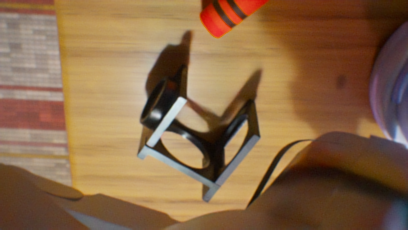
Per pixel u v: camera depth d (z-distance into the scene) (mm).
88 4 268
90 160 308
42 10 1061
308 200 132
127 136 301
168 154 270
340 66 282
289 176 143
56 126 1176
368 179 140
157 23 272
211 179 274
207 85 287
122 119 296
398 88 259
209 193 276
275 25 272
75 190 155
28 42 1091
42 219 94
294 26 272
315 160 148
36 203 98
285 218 111
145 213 152
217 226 97
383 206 132
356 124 297
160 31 274
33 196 99
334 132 179
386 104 269
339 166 145
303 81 286
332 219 127
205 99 291
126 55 280
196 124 297
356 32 273
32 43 1092
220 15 256
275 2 267
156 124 264
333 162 147
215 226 97
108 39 276
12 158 1212
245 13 256
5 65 1113
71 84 287
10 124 1174
